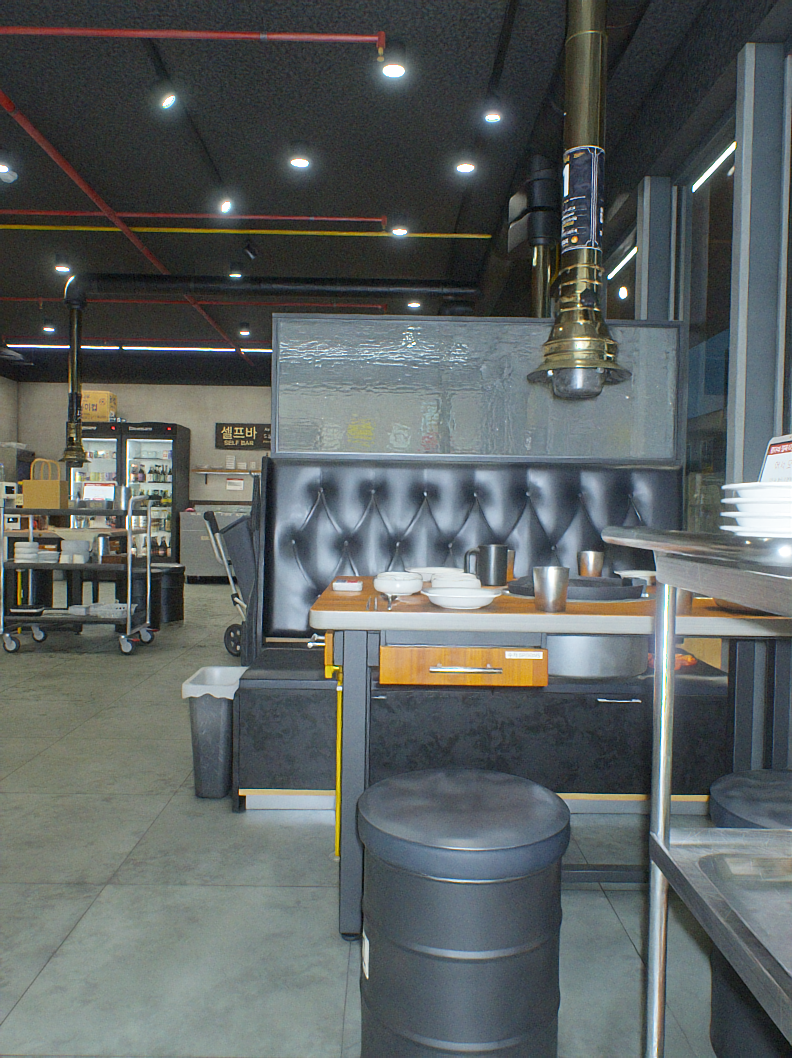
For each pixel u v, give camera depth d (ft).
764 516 2.677
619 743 7.789
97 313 25.596
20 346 30.440
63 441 32.931
